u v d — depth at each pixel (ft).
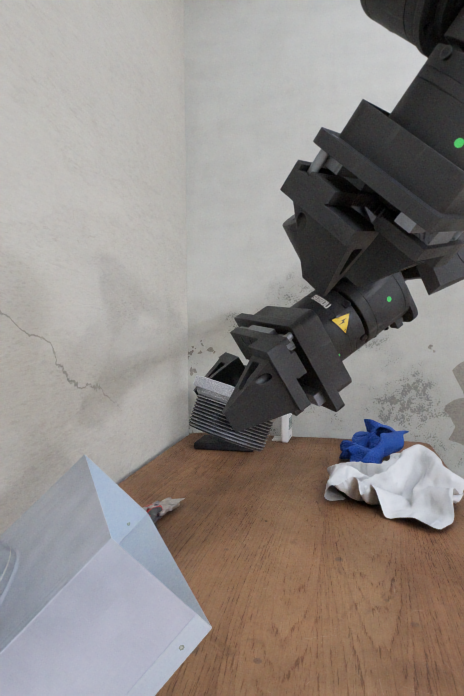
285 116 4.073
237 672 1.287
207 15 4.184
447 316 3.856
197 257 4.301
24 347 2.117
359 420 4.047
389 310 1.178
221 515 2.366
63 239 2.411
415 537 2.103
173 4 3.969
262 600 1.626
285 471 3.082
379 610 1.563
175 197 4.029
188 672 1.288
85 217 2.617
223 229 4.236
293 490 2.722
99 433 2.775
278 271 4.144
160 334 3.704
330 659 1.335
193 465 3.233
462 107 0.678
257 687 1.233
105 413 2.845
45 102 2.262
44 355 2.260
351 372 4.044
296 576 1.781
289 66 4.047
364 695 1.203
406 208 0.671
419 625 1.483
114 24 2.944
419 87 0.719
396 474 2.532
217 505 2.500
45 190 2.264
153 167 3.558
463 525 2.226
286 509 2.438
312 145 4.034
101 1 2.785
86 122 2.625
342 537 2.108
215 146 4.220
